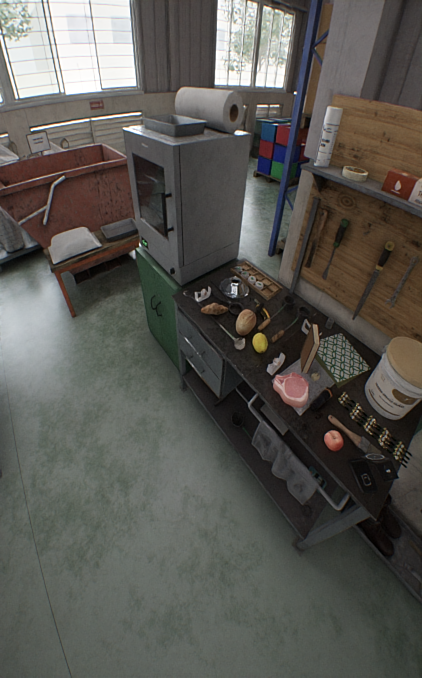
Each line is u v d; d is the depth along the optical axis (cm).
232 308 138.6
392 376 88.3
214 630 110.7
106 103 464.0
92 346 227.5
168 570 126.2
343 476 82.6
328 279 126.1
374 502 77.0
